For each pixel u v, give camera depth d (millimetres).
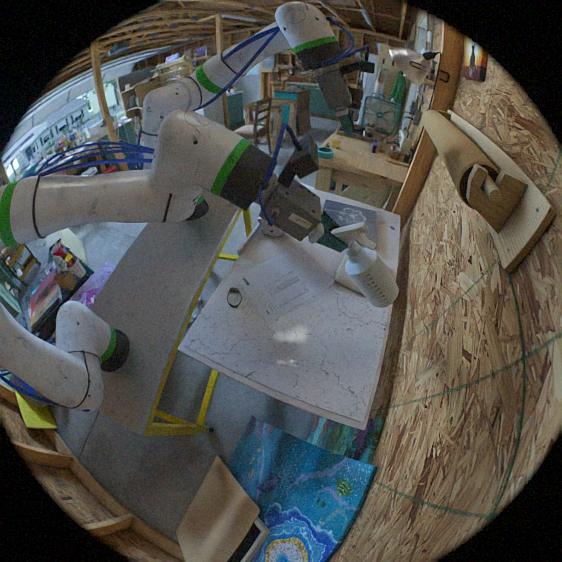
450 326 395
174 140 246
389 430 465
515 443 110
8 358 145
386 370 683
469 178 243
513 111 165
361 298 721
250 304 701
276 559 324
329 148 1082
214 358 599
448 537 87
